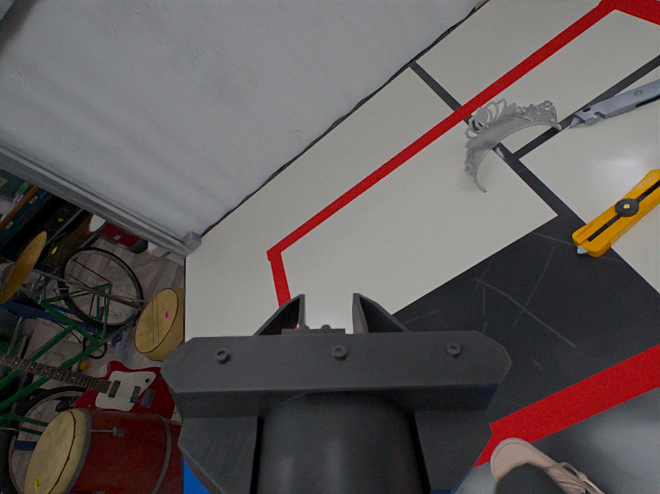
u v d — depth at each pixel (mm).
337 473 108
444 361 120
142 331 1660
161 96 831
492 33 791
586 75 616
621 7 635
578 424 424
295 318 196
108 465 1256
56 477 1166
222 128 925
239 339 126
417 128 795
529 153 613
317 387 112
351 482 106
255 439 131
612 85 582
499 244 574
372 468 110
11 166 818
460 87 775
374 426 121
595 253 480
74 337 3436
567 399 439
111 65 763
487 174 642
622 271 465
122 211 992
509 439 351
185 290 1051
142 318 1713
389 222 723
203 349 122
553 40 688
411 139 791
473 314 549
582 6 685
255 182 1055
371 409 125
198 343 124
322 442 115
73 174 908
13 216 3773
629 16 619
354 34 838
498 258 565
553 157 586
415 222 686
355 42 850
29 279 4591
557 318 483
